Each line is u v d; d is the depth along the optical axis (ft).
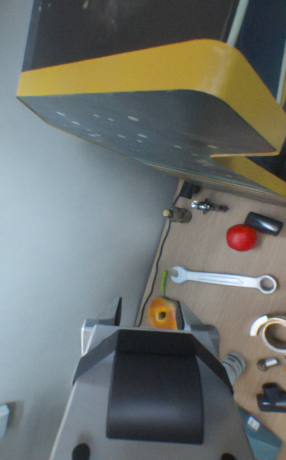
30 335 1.628
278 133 0.403
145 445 0.278
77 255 1.701
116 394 0.292
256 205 1.776
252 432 1.614
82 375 0.364
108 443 0.277
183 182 2.171
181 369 0.315
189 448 0.277
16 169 1.217
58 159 1.363
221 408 0.326
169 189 2.263
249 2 0.293
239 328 1.825
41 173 1.318
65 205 1.496
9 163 1.184
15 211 1.283
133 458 0.265
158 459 0.265
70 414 0.307
